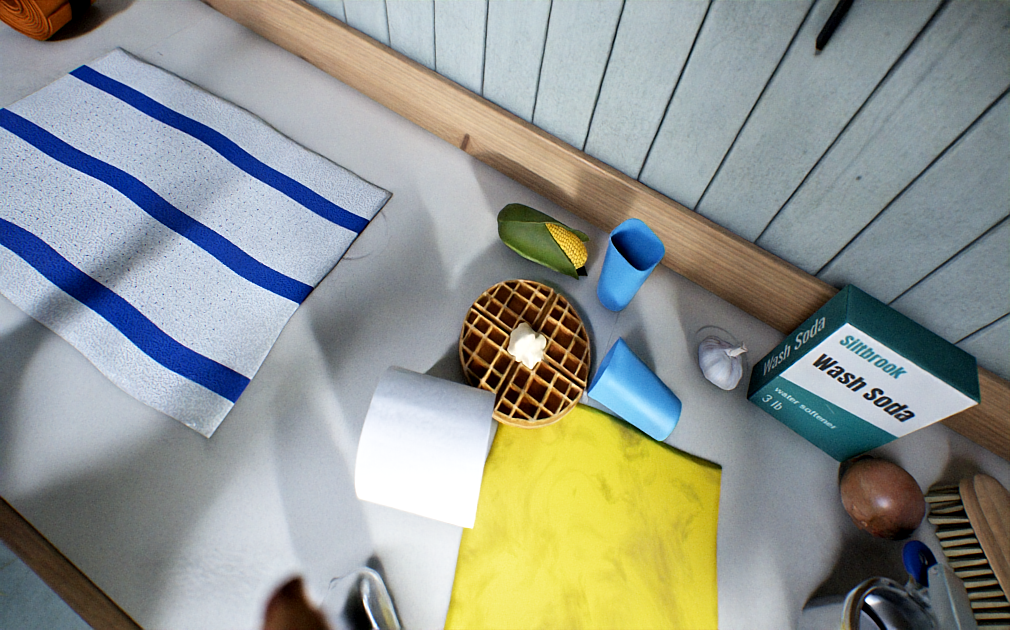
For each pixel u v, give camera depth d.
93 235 0.531
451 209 0.640
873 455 0.539
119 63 0.685
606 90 0.538
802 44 0.413
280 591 0.125
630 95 0.527
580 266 0.586
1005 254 0.437
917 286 0.501
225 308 0.508
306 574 0.396
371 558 0.409
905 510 0.436
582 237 0.595
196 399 0.452
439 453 0.360
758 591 0.443
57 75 0.660
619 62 0.509
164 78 0.683
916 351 0.406
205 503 0.412
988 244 0.438
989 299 0.470
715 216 0.572
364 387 0.489
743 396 0.554
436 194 0.651
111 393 0.448
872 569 0.470
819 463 0.523
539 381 0.507
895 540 0.452
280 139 0.654
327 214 0.597
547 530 0.442
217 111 0.664
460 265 0.592
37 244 0.513
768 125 0.471
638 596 0.425
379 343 0.519
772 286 0.574
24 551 0.375
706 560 0.449
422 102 0.682
